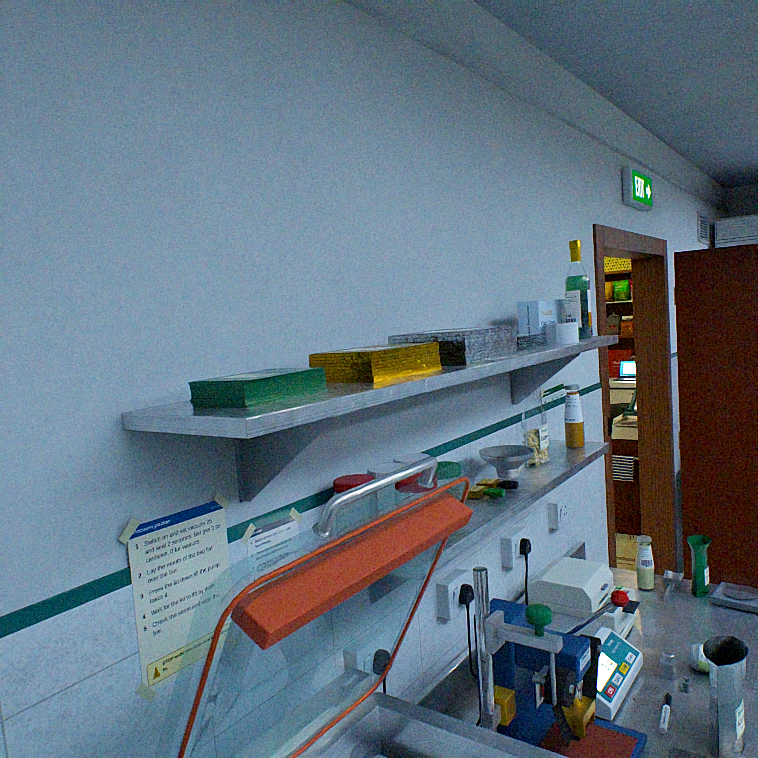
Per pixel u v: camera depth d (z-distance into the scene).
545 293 2.165
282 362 1.167
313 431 0.977
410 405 1.502
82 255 0.864
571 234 2.369
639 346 3.613
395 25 1.439
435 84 1.601
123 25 0.914
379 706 1.083
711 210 4.759
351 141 1.331
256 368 1.116
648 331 3.575
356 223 1.343
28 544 0.805
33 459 0.811
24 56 0.803
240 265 1.088
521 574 1.983
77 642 0.849
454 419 1.667
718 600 1.949
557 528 2.139
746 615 1.881
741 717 1.316
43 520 0.820
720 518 3.462
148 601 0.934
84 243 0.867
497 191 1.877
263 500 1.128
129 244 0.921
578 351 1.666
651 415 3.619
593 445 1.915
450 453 1.638
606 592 1.862
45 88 0.825
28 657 0.798
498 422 1.860
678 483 3.769
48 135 0.828
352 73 1.335
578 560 1.959
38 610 0.808
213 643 0.586
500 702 1.157
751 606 1.888
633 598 1.866
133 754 0.913
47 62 0.827
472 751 0.980
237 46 1.085
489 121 1.839
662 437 3.598
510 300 1.943
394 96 1.457
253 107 1.113
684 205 3.984
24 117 0.804
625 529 4.416
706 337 3.396
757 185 5.153
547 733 1.381
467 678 1.634
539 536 2.097
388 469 1.284
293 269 1.191
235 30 1.081
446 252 1.639
